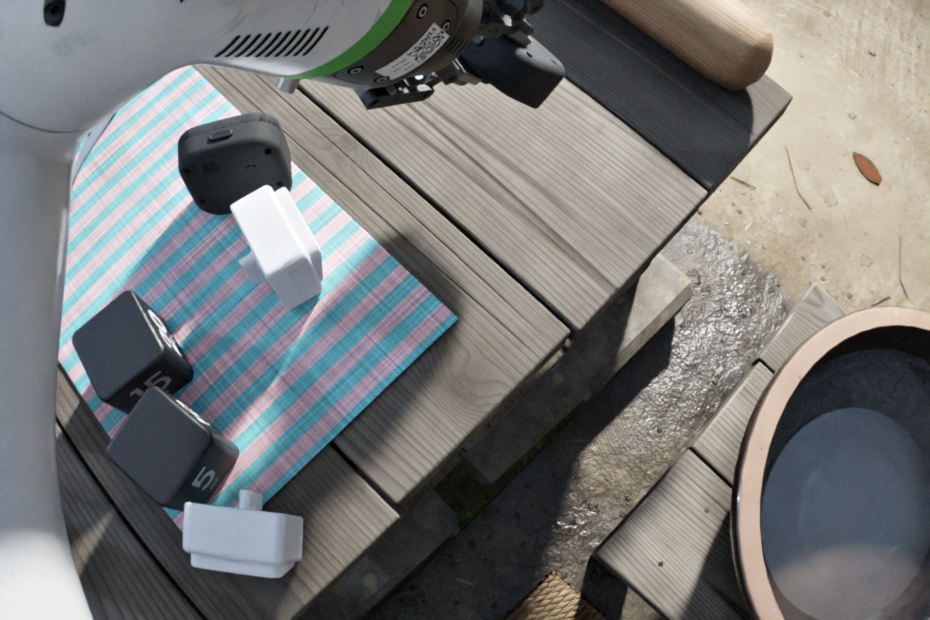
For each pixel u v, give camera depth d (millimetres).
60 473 495
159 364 466
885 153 1318
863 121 1344
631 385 1145
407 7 250
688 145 602
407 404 522
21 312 193
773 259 1225
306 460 505
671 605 721
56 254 217
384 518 495
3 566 160
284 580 477
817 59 1398
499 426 1000
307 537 488
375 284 551
